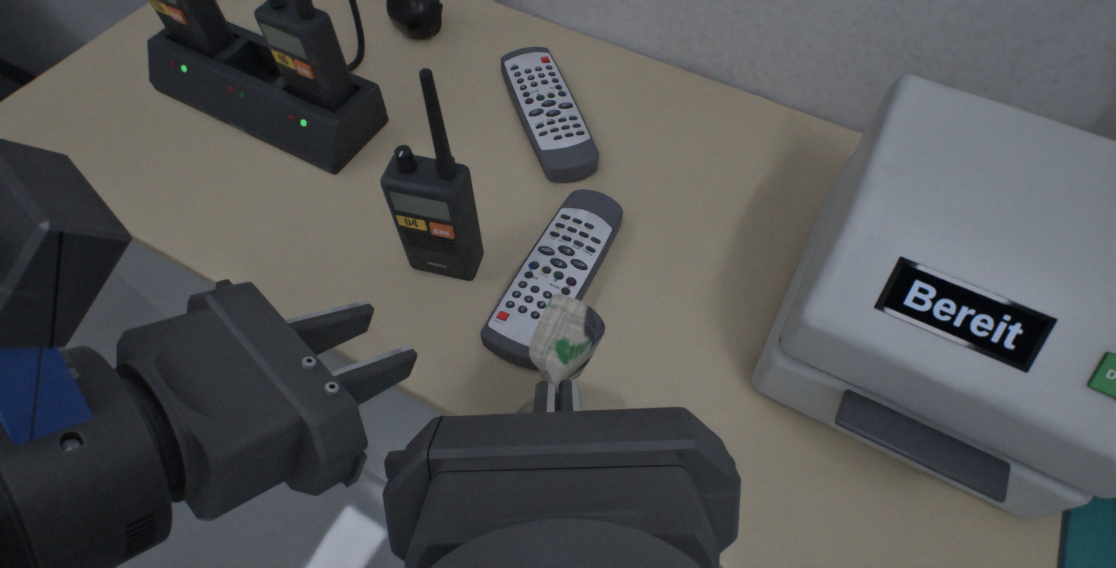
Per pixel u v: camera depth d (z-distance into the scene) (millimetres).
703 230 535
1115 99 475
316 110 542
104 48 652
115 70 634
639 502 172
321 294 497
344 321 343
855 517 412
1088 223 341
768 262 518
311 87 533
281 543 1221
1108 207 350
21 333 163
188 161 570
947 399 345
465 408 449
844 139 594
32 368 182
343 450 277
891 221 340
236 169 566
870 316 344
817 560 398
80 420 212
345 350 472
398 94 620
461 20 683
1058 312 319
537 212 544
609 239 506
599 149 584
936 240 334
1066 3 444
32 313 162
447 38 666
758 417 448
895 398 369
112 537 218
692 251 523
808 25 549
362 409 650
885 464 431
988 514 414
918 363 338
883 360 347
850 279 346
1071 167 369
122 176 560
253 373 276
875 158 367
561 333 285
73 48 1466
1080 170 368
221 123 596
